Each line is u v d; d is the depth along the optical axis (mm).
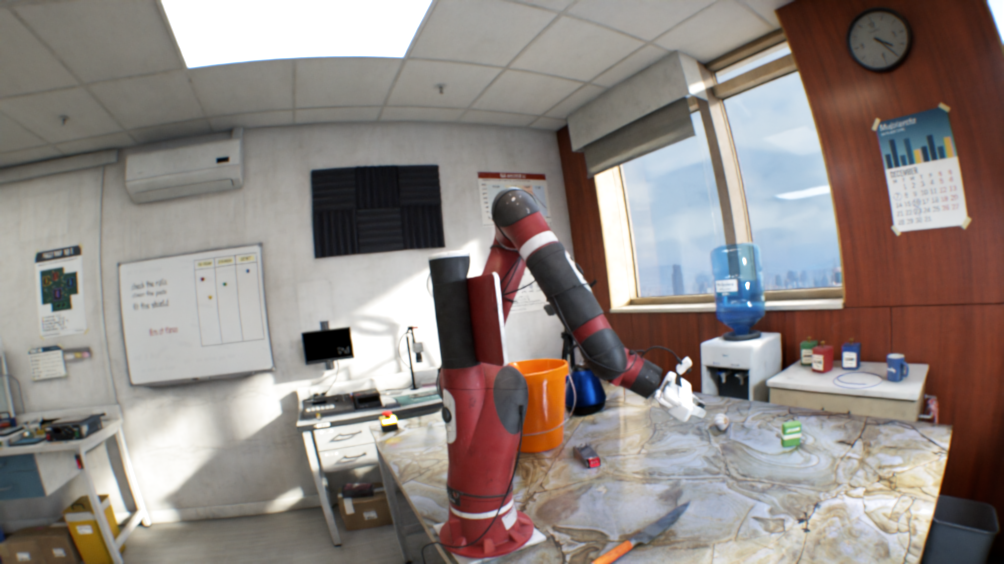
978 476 791
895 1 865
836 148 1329
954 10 690
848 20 1076
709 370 1817
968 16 657
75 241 1659
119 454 1746
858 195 1277
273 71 1689
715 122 2047
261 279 2294
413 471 1221
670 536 694
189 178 1943
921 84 890
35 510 1360
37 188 1491
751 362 1551
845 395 1106
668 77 2050
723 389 1825
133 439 1812
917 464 577
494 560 715
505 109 2777
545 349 3193
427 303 2799
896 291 1162
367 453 1994
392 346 2682
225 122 2048
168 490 1892
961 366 895
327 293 2503
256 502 2177
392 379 2603
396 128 2724
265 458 2249
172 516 1868
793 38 1356
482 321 746
